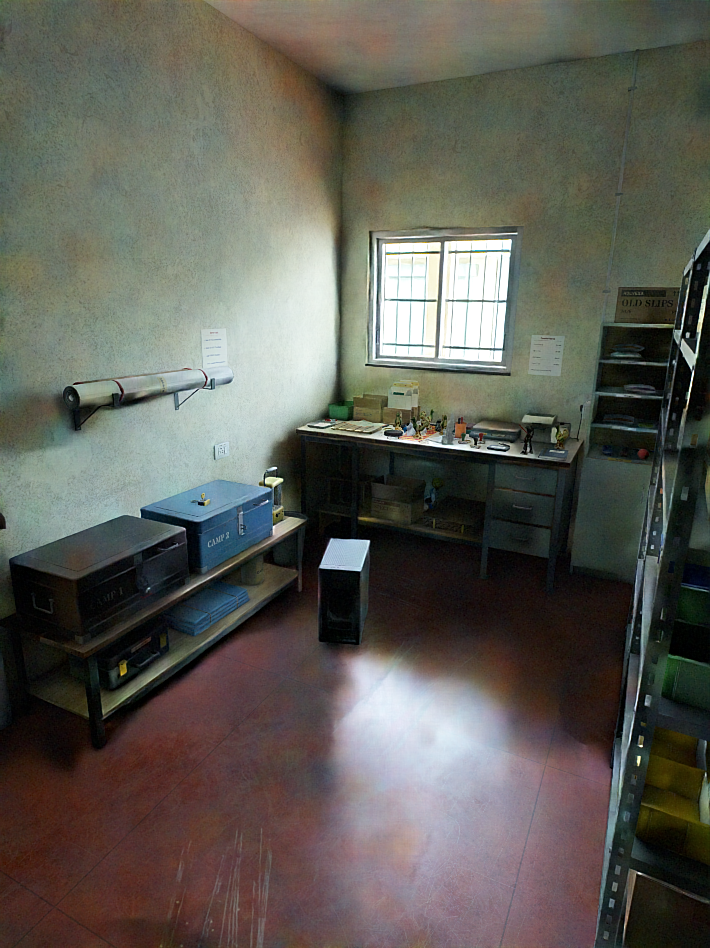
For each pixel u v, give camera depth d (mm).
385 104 3979
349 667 2786
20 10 2086
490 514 3606
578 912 1675
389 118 3989
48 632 2224
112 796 2037
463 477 4359
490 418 4165
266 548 3124
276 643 2971
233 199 3226
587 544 3686
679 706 1241
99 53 2384
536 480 3436
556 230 3697
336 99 4023
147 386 2535
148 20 2573
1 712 2271
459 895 1717
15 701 2444
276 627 3118
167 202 2810
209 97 2961
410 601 3418
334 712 2477
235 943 1578
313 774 2149
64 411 2464
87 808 1987
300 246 3874
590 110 3467
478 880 1763
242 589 3112
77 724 2379
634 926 1439
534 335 3898
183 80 2796
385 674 2738
